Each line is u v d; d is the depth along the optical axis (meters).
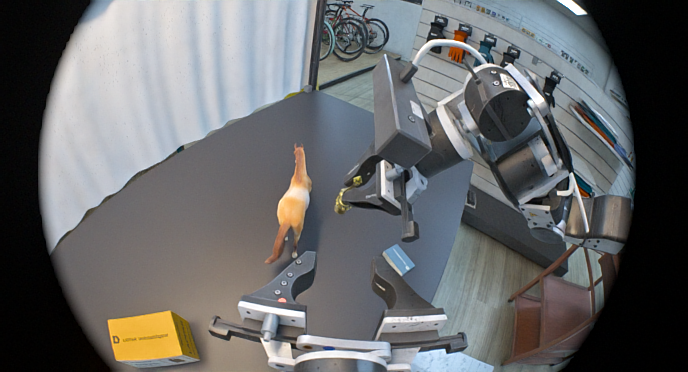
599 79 2.338
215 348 0.303
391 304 0.164
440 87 1.563
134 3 0.306
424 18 1.345
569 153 0.152
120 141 0.469
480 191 1.734
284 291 0.153
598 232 0.159
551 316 0.703
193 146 0.682
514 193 0.211
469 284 1.242
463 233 1.546
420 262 0.499
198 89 0.624
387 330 0.129
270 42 0.774
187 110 0.625
